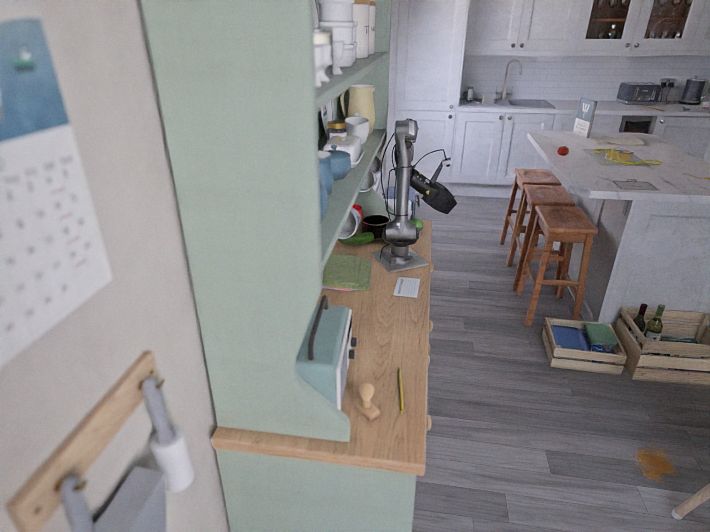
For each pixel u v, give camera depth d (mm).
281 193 766
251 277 849
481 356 2664
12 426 534
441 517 1806
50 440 591
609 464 2027
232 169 761
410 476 992
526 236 3143
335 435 997
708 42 4380
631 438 2153
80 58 593
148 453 814
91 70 613
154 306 796
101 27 627
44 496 567
